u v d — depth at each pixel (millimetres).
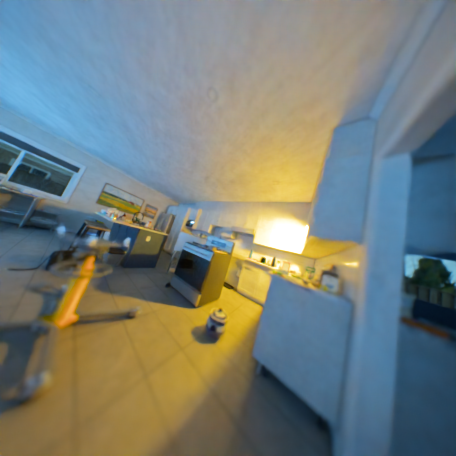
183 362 915
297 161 1761
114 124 2138
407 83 738
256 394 850
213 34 905
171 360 903
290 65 939
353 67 865
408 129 657
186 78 1208
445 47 527
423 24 654
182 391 745
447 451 561
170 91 1364
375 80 891
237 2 762
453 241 710
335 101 1056
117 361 796
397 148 755
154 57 1127
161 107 1578
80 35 1131
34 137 2896
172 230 5061
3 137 2620
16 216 2882
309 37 804
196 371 880
